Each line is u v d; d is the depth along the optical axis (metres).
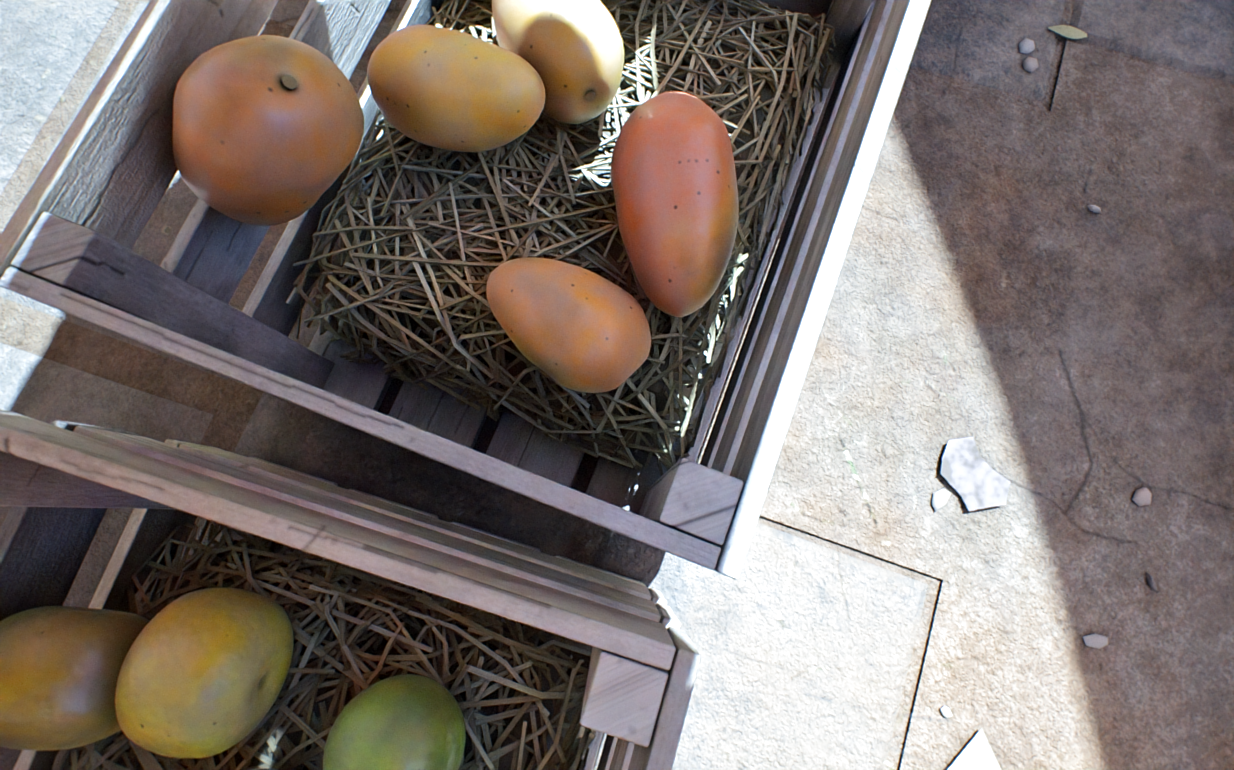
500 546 0.396
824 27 0.495
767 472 0.249
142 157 0.308
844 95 0.419
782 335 0.296
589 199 0.424
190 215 0.357
